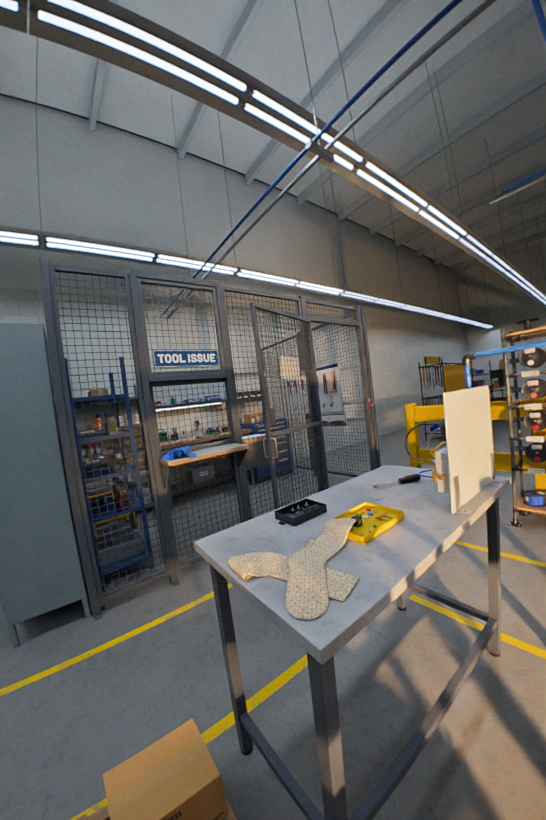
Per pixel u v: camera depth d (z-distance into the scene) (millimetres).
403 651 1323
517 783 737
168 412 4596
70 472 1791
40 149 3651
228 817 706
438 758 862
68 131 3850
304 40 3292
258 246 5839
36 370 1717
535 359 2111
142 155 4494
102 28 1218
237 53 3380
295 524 991
